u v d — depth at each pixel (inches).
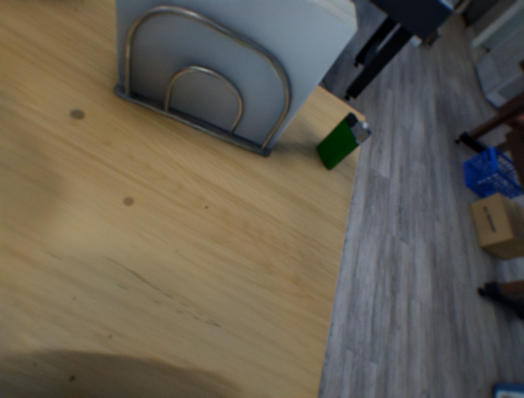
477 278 71.24
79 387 5.42
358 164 72.79
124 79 8.64
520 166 83.81
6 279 5.71
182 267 7.26
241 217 8.70
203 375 6.35
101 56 9.36
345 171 11.89
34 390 5.15
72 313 5.89
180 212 7.94
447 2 60.64
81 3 10.10
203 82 8.30
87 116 8.13
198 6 6.51
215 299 7.23
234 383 6.53
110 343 5.92
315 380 7.33
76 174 7.24
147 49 7.65
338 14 6.38
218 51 7.39
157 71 8.21
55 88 8.12
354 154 12.74
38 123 7.45
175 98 8.98
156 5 6.64
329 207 10.50
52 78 8.23
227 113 9.19
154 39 7.37
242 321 7.26
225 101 8.78
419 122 99.47
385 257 61.09
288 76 7.71
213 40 7.16
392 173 77.38
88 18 9.90
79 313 5.94
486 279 72.63
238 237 8.34
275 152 10.67
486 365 58.67
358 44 109.34
